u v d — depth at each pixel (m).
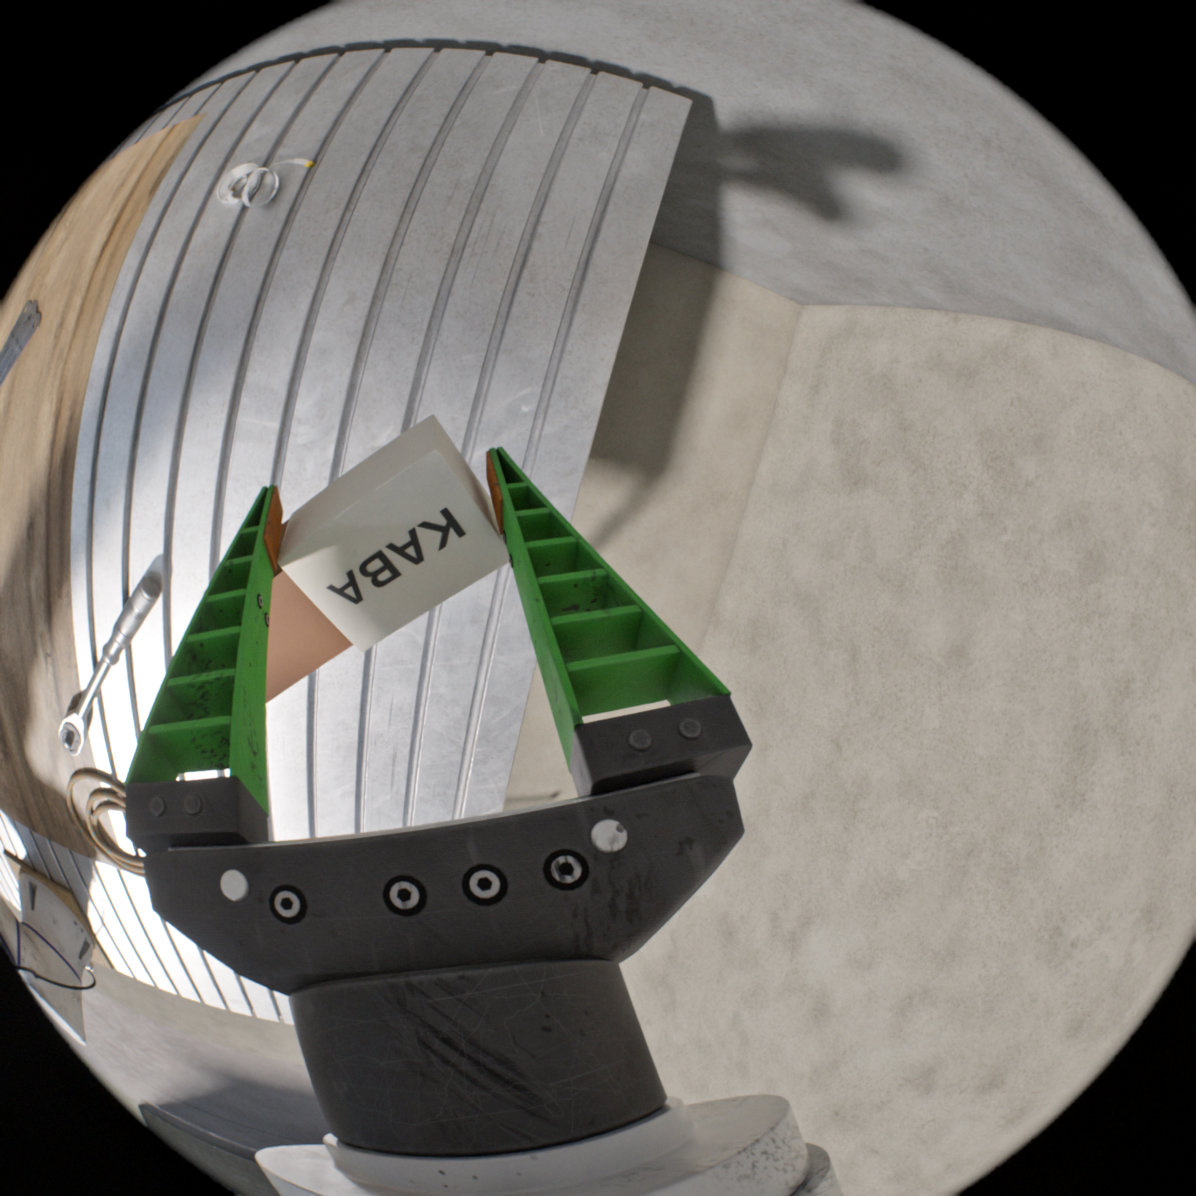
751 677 1.454
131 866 0.511
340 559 0.162
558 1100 0.057
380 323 0.413
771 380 1.441
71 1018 0.282
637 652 0.130
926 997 0.752
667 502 1.497
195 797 0.094
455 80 0.319
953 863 0.808
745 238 0.990
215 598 0.130
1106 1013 0.339
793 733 1.279
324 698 0.523
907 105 0.291
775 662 1.376
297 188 0.332
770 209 0.788
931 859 0.857
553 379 0.482
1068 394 0.653
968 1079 0.556
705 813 0.099
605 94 0.362
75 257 0.240
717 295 1.312
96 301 0.290
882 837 0.980
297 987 0.071
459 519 0.166
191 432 0.393
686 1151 0.052
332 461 0.447
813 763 1.202
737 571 1.567
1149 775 0.472
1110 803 0.536
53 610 0.388
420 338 0.429
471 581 0.179
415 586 0.175
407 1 0.203
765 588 1.447
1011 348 0.763
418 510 0.161
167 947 0.581
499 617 0.544
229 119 0.250
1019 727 0.745
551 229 0.418
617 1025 0.073
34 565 0.361
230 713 0.124
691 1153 0.051
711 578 1.617
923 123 0.313
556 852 0.091
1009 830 0.717
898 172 0.467
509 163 0.379
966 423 0.890
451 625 0.533
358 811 0.594
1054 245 0.390
